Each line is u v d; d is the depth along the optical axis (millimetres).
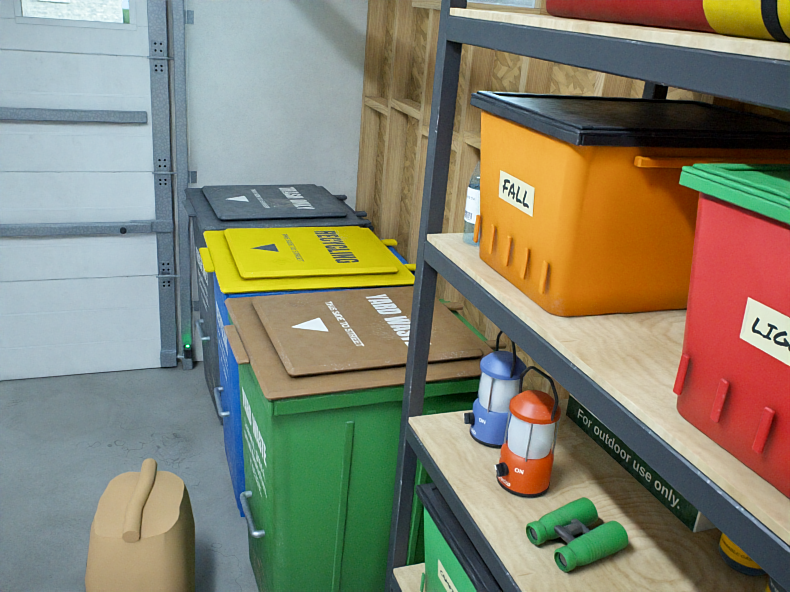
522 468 1519
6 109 3280
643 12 1134
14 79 3286
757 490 832
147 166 3611
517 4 2568
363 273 2689
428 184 1600
